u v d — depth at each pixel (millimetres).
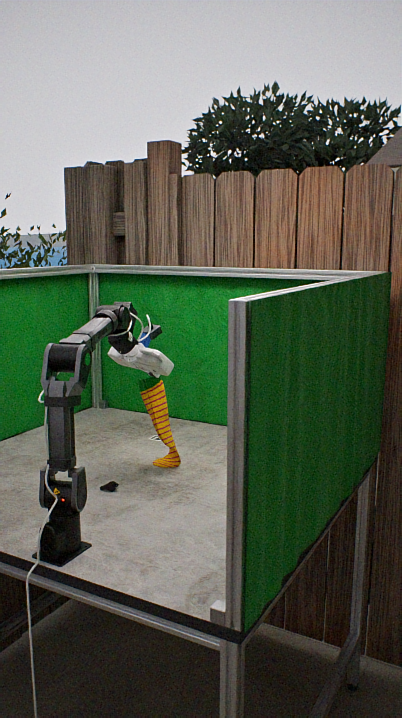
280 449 1066
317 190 1939
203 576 1182
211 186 2120
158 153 2163
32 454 1856
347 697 1995
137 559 1245
